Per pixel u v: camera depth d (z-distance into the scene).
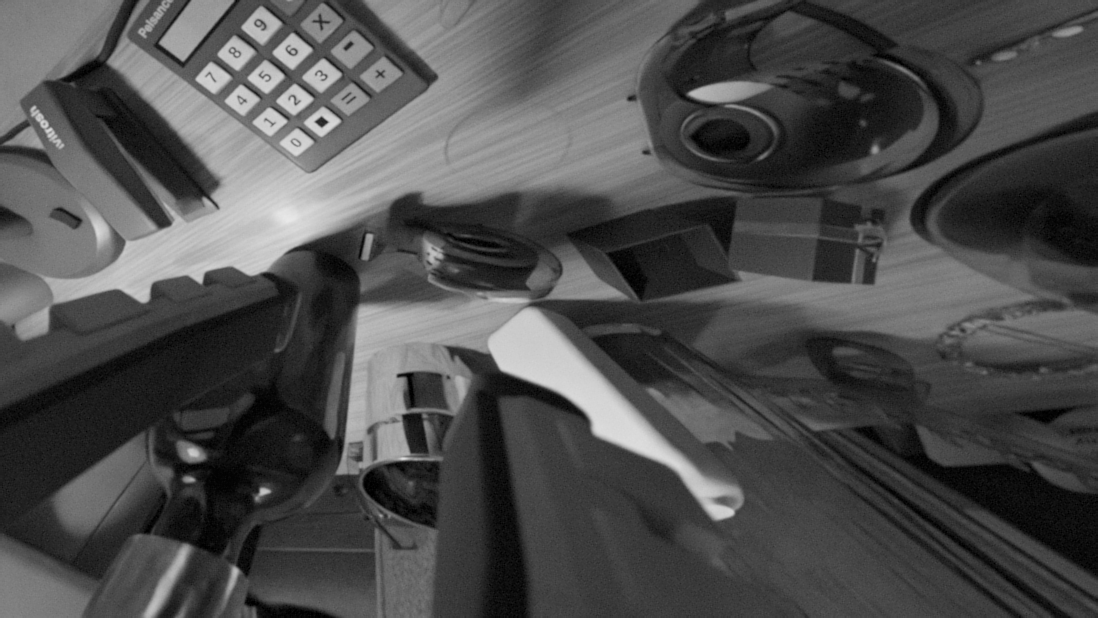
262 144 0.190
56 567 0.159
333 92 0.157
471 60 0.150
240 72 0.159
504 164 0.167
